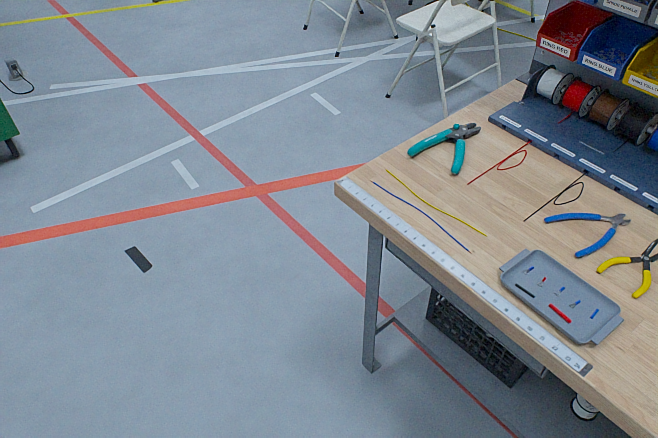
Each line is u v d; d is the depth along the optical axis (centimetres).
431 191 116.2
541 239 105.7
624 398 82.3
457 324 157.1
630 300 95.0
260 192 243.5
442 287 117.6
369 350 170.0
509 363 147.4
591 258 102.0
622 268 100.1
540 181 117.7
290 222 229.7
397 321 171.1
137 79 315.6
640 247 103.7
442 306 173.7
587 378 84.7
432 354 162.9
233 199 240.6
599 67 117.6
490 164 122.2
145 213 235.5
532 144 126.5
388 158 124.5
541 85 134.8
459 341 161.1
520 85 145.3
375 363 181.2
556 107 137.2
